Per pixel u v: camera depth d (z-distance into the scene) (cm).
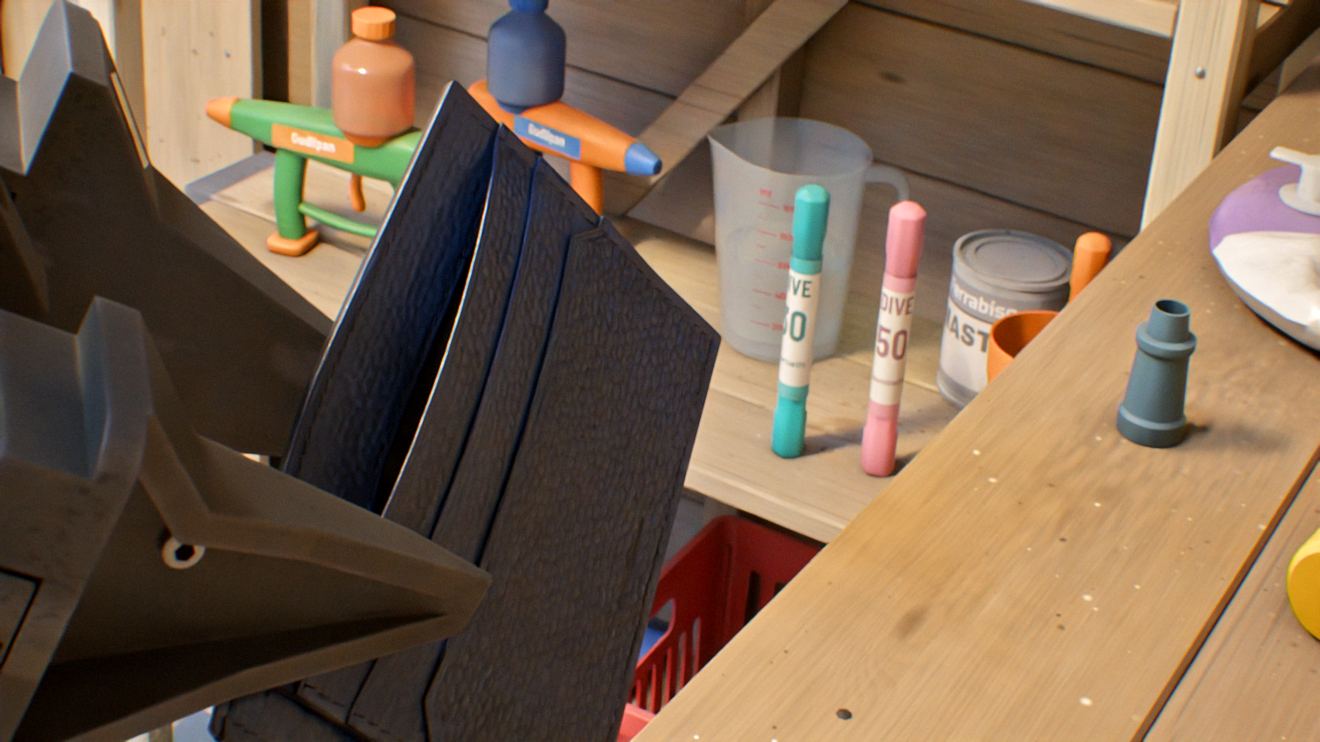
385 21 161.5
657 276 37.7
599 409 35.6
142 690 28.6
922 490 76.9
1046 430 81.8
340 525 29.0
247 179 184.0
